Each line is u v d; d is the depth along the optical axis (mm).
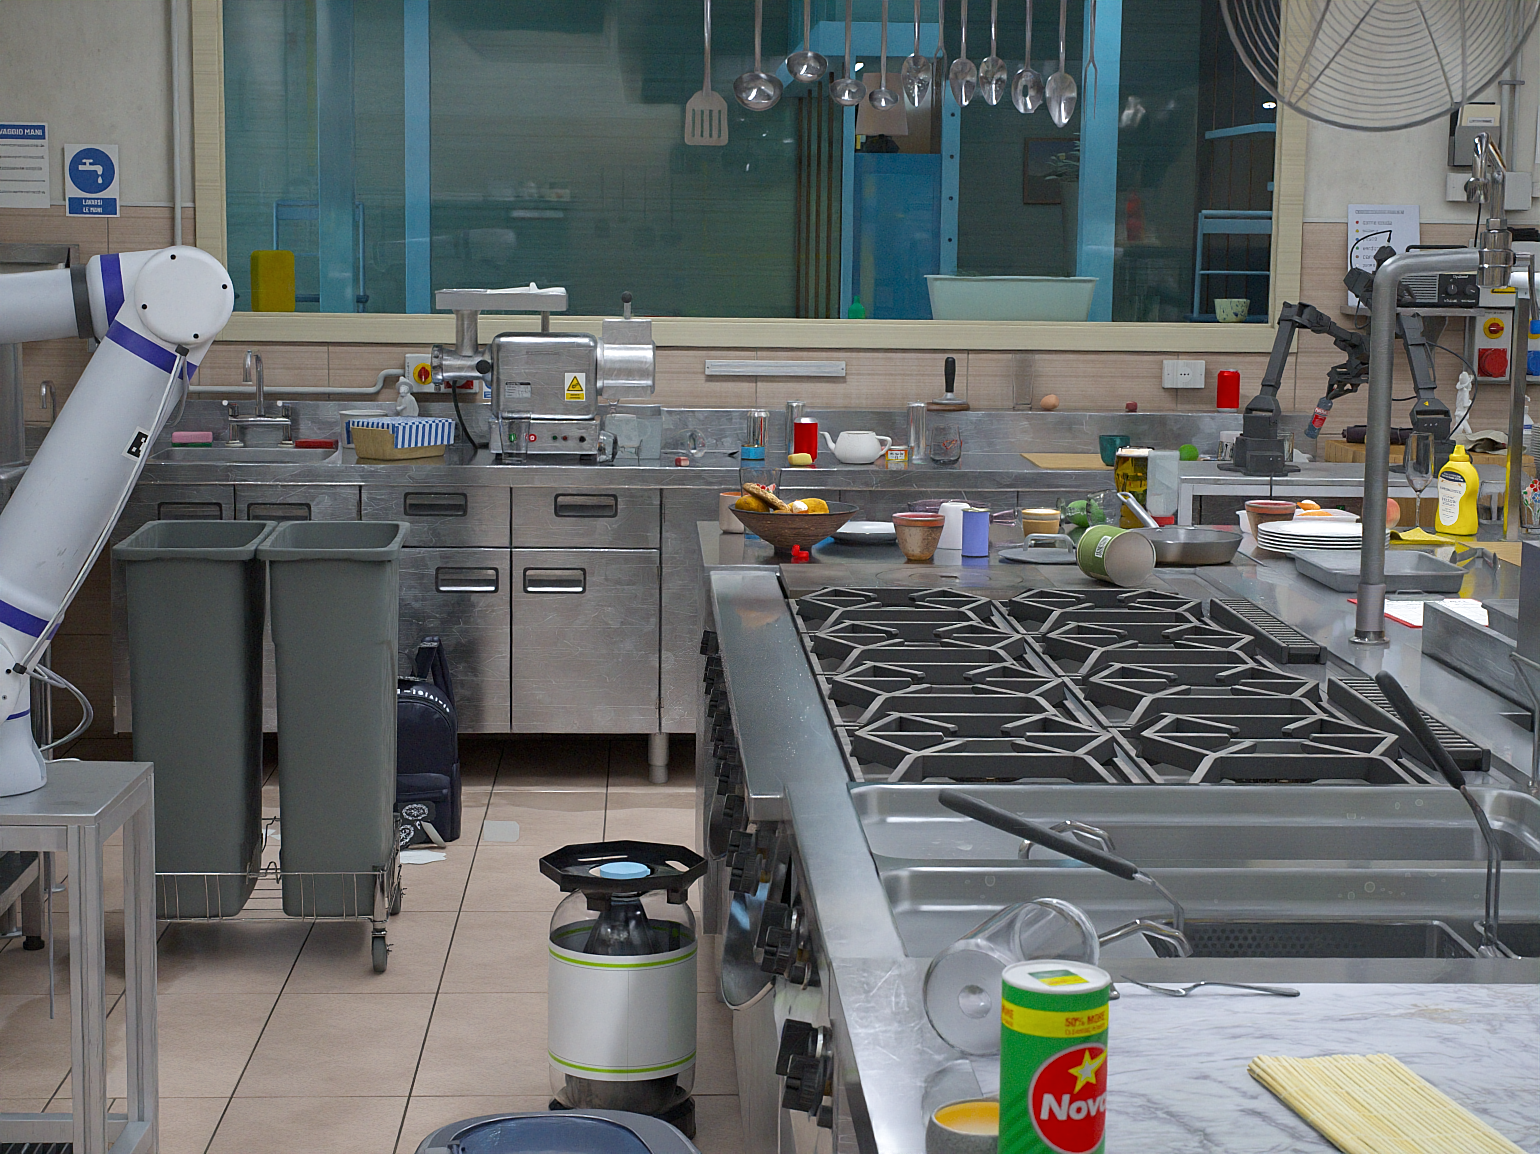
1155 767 3536
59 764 4087
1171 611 4417
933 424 7667
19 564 3671
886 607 4711
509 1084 4773
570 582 7184
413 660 6662
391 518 7116
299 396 7736
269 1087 4742
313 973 5454
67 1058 4893
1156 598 4646
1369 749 3359
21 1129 4152
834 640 4066
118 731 7159
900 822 3103
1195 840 3113
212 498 7087
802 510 5295
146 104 7613
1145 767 3288
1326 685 3924
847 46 5783
